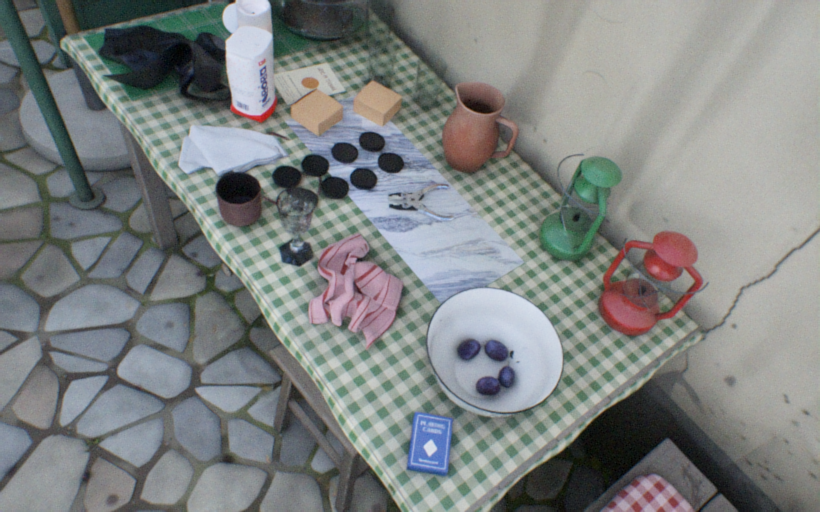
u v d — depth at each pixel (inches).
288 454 73.26
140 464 70.66
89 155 89.17
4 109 94.49
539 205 59.94
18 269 81.19
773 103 44.37
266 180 56.57
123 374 75.71
